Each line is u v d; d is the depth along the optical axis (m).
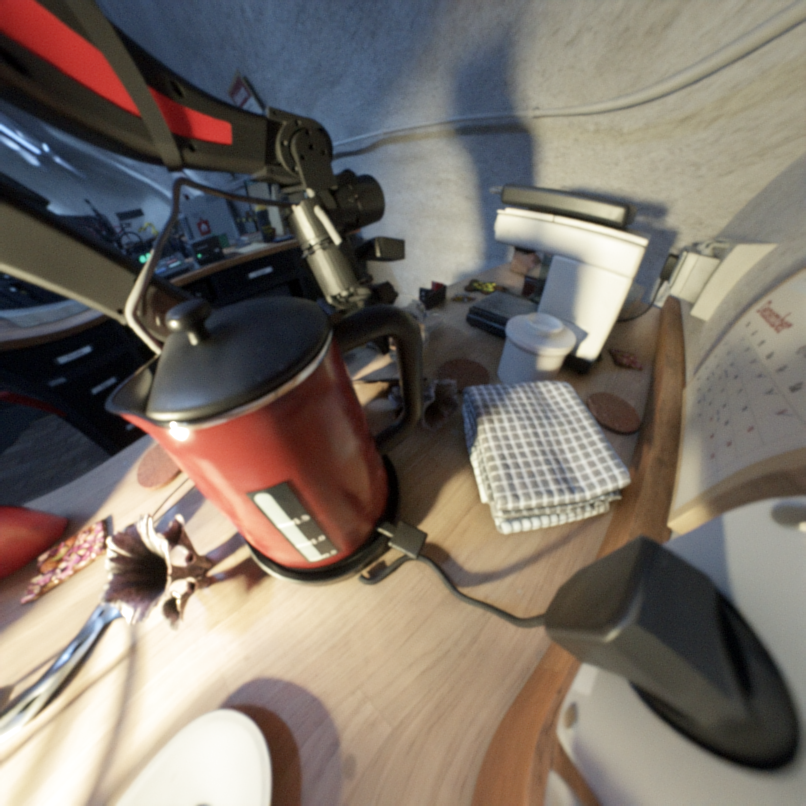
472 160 0.846
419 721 0.142
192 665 0.159
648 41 0.407
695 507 0.136
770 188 0.392
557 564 0.225
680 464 0.190
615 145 0.522
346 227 0.274
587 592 0.071
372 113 0.898
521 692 0.148
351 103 0.904
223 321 0.133
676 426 0.273
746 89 0.388
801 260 0.210
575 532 0.246
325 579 0.207
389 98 0.794
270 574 0.226
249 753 0.123
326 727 0.138
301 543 0.170
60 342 0.720
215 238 1.032
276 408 0.110
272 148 0.179
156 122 0.121
